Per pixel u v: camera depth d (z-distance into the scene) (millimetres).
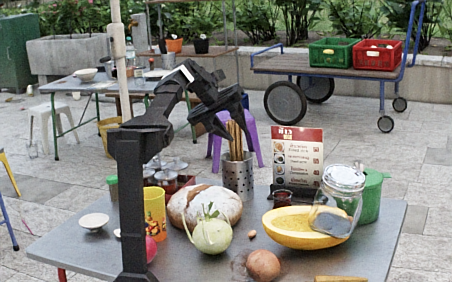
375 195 1338
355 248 1248
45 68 5517
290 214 1283
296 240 1196
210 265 1227
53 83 3469
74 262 1264
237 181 1523
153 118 1000
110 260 1269
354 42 3849
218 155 3148
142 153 912
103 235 1396
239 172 1515
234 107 1236
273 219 1255
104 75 3576
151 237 1247
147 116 1010
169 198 1543
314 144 1473
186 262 1246
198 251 1293
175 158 1620
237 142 1523
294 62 4095
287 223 1244
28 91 5584
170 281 1170
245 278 1165
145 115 1015
